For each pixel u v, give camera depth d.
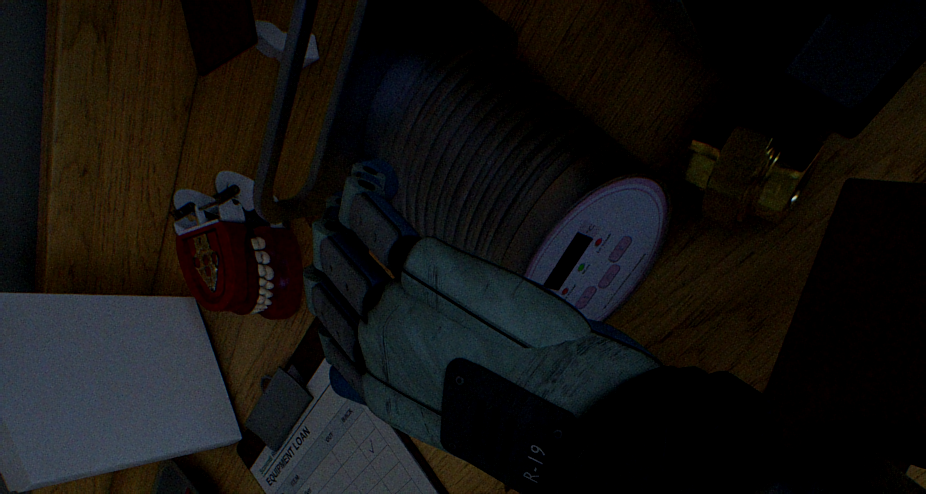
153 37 0.393
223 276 0.405
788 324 0.273
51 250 0.466
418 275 0.131
